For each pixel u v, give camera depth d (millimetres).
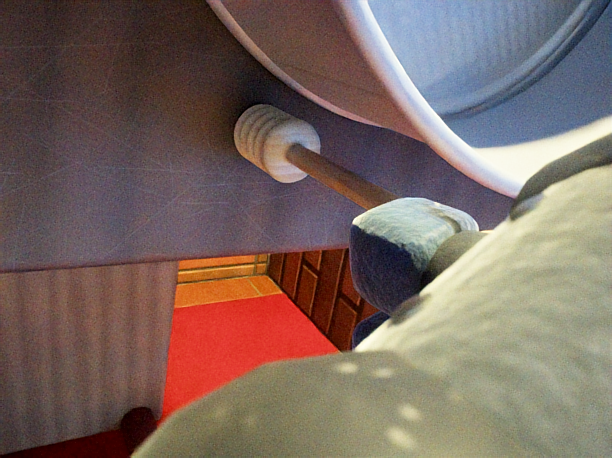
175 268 517
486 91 227
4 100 141
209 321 956
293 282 1061
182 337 898
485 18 212
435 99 216
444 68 212
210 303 1015
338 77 130
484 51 218
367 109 143
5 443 499
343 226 220
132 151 163
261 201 195
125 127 160
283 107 184
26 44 138
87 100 151
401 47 197
